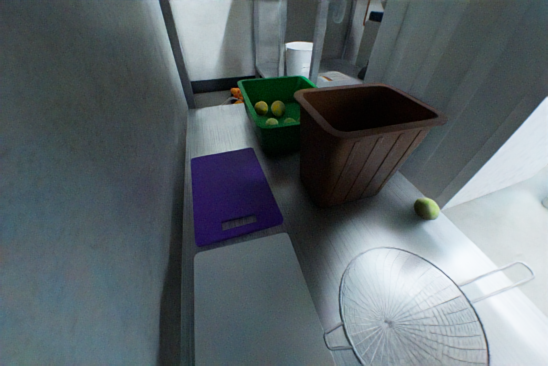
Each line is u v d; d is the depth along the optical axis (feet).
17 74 0.521
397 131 1.034
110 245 0.806
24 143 0.514
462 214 2.498
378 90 1.544
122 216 0.941
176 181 2.052
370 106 1.622
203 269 1.216
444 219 1.537
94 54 0.934
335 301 1.127
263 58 5.145
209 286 1.146
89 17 0.932
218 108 2.903
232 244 1.381
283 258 1.274
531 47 1.331
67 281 0.565
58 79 0.677
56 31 0.696
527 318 1.026
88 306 0.621
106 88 1.000
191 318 1.058
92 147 0.811
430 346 0.962
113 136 0.993
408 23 2.212
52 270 0.525
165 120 2.058
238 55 4.935
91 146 0.805
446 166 2.119
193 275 1.225
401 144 1.219
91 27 0.939
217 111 2.834
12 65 0.508
